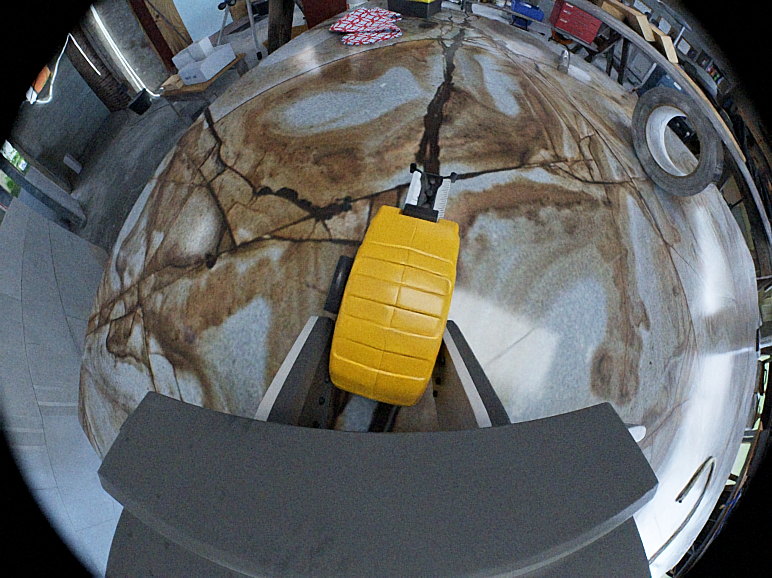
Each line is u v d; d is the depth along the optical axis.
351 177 0.161
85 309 0.443
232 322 0.140
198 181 0.168
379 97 0.182
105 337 0.138
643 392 0.121
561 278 0.143
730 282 0.135
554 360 0.131
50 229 0.441
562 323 0.136
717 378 0.109
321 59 0.205
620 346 0.131
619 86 0.219
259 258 0.149
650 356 0.127
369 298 0.071
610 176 0.164
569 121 0.179
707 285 0.137
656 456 0.104
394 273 0.073
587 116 0.184
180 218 0.160
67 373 0.212
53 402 0.123
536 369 0.131
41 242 0.319
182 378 0.132
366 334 0.070
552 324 0.136
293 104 0.184
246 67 0.808
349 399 0.130
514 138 0.170
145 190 0.172
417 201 0.145
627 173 0.166
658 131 0.141
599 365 0.129
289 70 0.202
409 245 0.076
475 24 0.238
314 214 0.155
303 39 0.226
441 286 0.073
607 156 0.170
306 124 0.176
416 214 0.092
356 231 0.152
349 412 0.128
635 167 0.169
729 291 0.132
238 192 0.162
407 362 0.070
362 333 0.071
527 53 0.216
